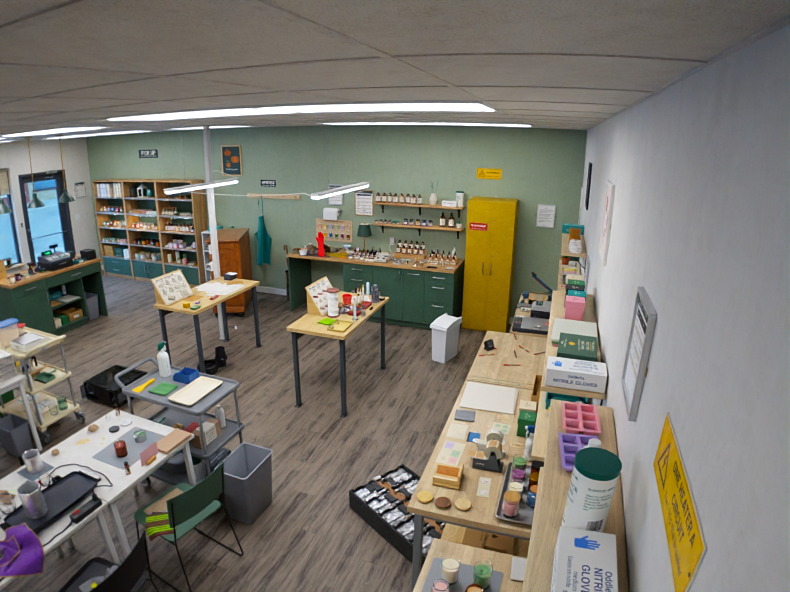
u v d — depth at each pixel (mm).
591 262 3511
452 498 2331
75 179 8803
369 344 6332
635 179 1690
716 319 699
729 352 625
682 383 842
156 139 8299
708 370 706
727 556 494
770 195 527
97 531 3048
